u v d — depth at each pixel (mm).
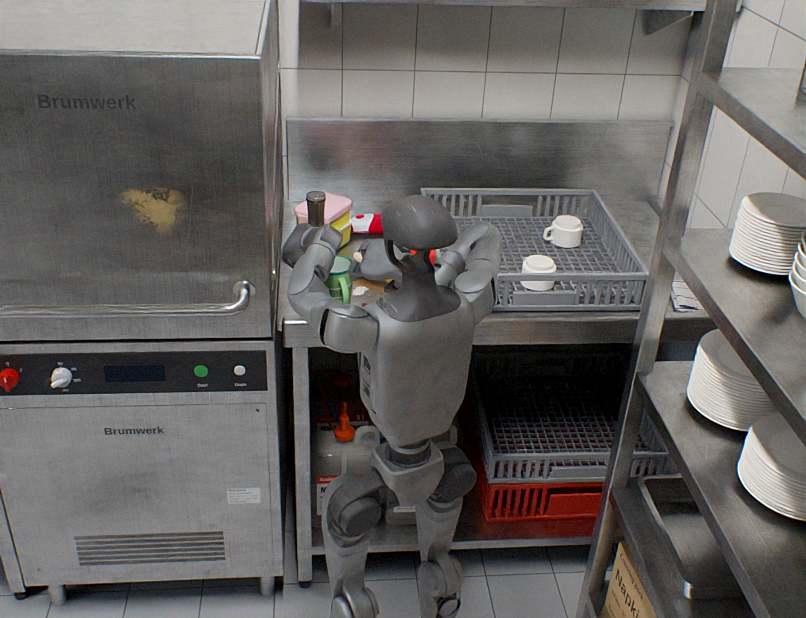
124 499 2138
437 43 2397
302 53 2377
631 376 1905
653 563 1861
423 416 1683
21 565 2222
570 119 2537
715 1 1492
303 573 2428
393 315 1559
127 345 1915
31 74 1604
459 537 2433
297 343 2000
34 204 1733
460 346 1632
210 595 2426
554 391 2777
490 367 2978
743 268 1617
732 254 1626
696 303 2138
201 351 1939
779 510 1511
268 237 1819
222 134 1694
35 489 2097
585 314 2054
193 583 2459
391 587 2477
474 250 1762
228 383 1988
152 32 1733
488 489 2470
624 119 2560
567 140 2559
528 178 2610
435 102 2482
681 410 1773
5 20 1762
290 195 2569
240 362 1961
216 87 1647
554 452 2550
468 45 2407
